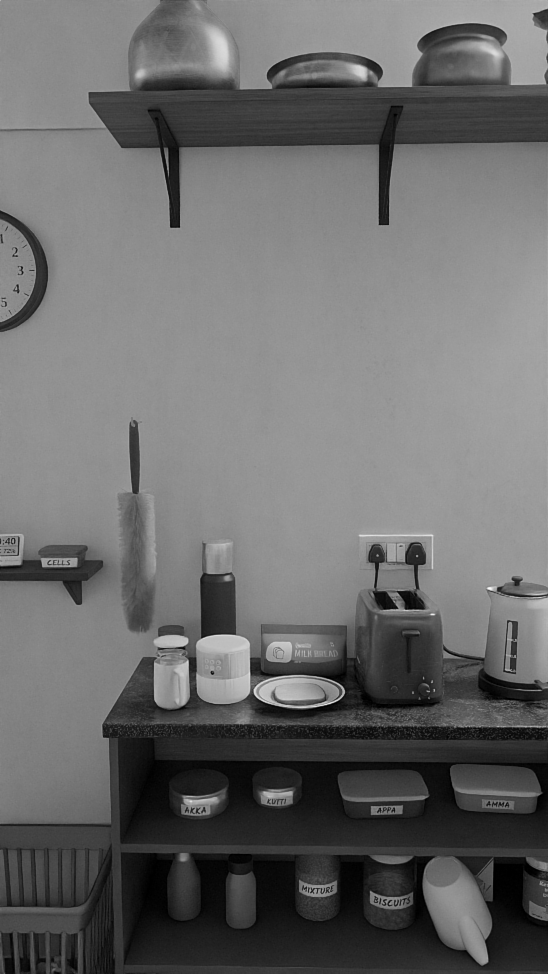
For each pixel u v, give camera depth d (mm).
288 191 1926
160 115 1685
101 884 1896
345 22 1869
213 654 1712
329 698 1730
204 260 1949
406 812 1783
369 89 1609
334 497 2002
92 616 2052
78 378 1988
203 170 1926
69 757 2094
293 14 1871
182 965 1717
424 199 1919
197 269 1952
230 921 1834
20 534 1959
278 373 1973
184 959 1735
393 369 1964
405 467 1989
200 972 1716
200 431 1994
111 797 1678
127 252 1952
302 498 2004
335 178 1920
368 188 1920
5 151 1935
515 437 1973
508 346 1950
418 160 1910
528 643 1756
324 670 1901
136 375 1983
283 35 1876
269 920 1861
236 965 1716
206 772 1877
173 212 1908
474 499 1992
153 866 2060
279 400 1980
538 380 1957
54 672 2071
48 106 1908
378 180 1917
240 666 1728
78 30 1888
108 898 1967
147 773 1982
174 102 1624
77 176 1936
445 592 2019
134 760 1829
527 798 1794
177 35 1628
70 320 1974
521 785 1816
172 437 1997
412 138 1863
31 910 1742
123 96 1624
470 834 1720
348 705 1729
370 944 1779
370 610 1748
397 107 1649
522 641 1759
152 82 1662
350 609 2031
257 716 1673
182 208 1937
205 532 2021
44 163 1935
